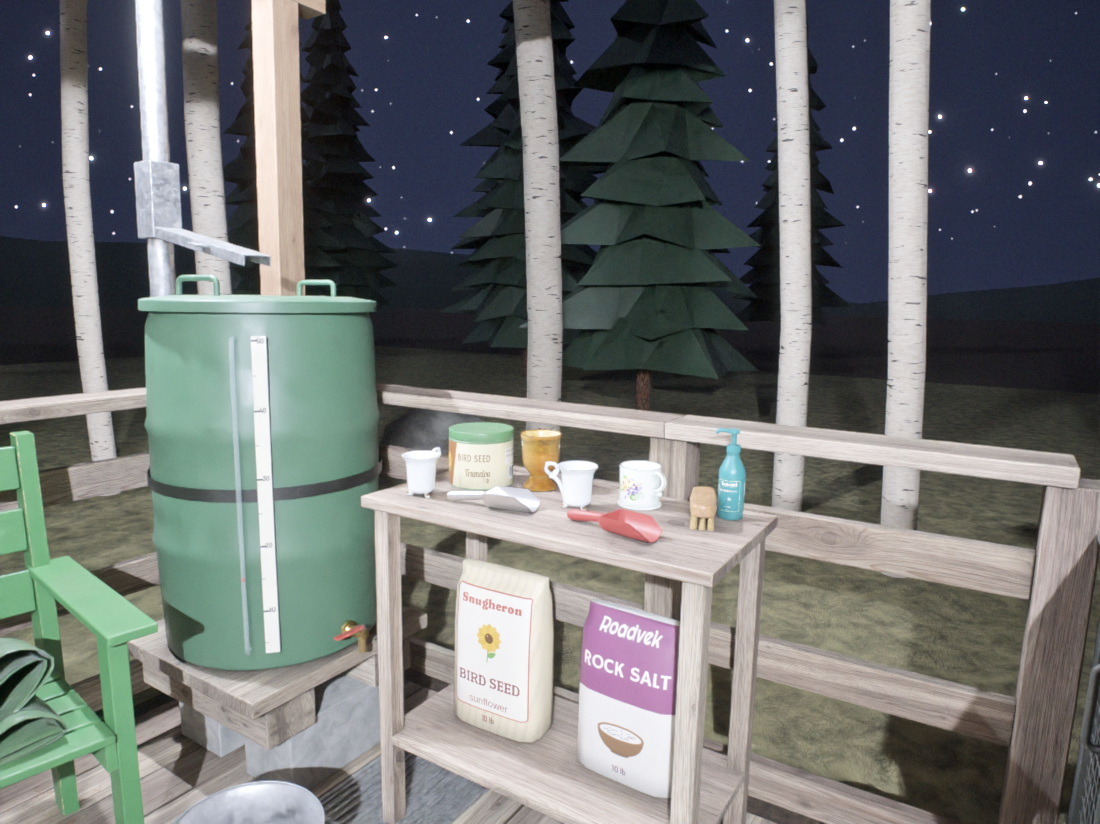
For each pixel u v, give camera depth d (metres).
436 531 3.907
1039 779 1.317
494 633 1.627
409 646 2.047
